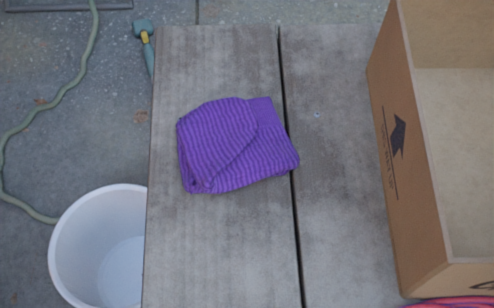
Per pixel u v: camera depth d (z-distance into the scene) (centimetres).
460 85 55.4
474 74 56.1
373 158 51.4
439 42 52.5
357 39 58.8
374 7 168.6
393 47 46.3
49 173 138.4
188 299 44.6
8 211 133.0
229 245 47.0
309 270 45.9
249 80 55.9
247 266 46.0
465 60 55.2
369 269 46.0
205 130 50.4
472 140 52.1
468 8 48.1
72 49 158.8
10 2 163.6
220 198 49.2
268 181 50.1
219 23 164.5
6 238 129.6
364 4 169.2
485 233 47.4
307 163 51.1
